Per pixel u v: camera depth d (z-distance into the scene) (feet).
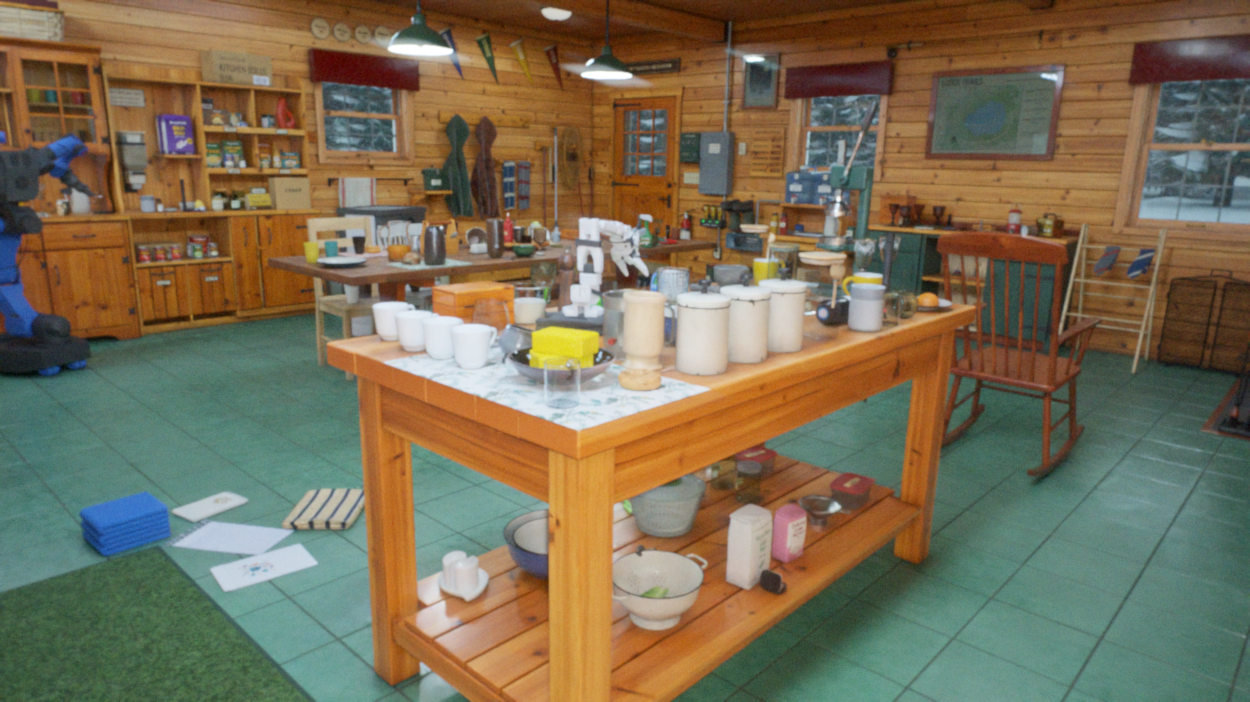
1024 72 20.221
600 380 5.293
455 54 25.978
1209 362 18.382
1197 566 9.109
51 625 7.455
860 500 8.985
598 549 4.836
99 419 13.264
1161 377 17.589
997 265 20.070
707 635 6.342
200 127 19.957
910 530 8.989
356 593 8.153
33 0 17.084
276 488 10.677
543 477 4.918
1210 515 10.488
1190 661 7.325
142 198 19.012
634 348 5.521
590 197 31.541
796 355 6.135
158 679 6.725
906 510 8.748
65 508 9.951
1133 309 19.437
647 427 4.748
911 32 22.068
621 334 5.823
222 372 16.286
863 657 7.277
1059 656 7.357
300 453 11.953
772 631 7.650
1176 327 18.888
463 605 6.691
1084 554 9.337
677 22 24.085
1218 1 17.443
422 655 6.325
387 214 18.646
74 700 6.445
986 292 20.420
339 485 10.820
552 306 16.247
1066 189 20.042
